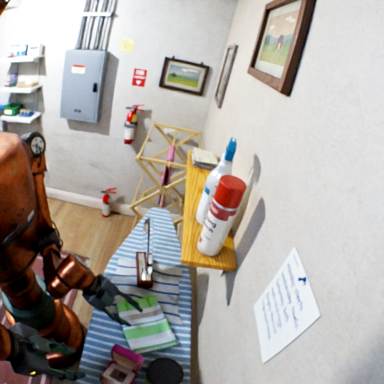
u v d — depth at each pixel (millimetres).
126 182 2392
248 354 425
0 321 1195
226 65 1445
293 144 457
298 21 409
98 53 1618
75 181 2392
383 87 209
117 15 1527
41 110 1955
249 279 540
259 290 473
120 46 1682
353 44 262
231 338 539
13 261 634
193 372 774
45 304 955
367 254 216
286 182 464
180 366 647
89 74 1705
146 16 1547
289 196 441
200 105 1973
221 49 1705
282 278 393
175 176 2228
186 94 1923
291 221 415
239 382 411
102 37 1586
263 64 691
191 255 639
